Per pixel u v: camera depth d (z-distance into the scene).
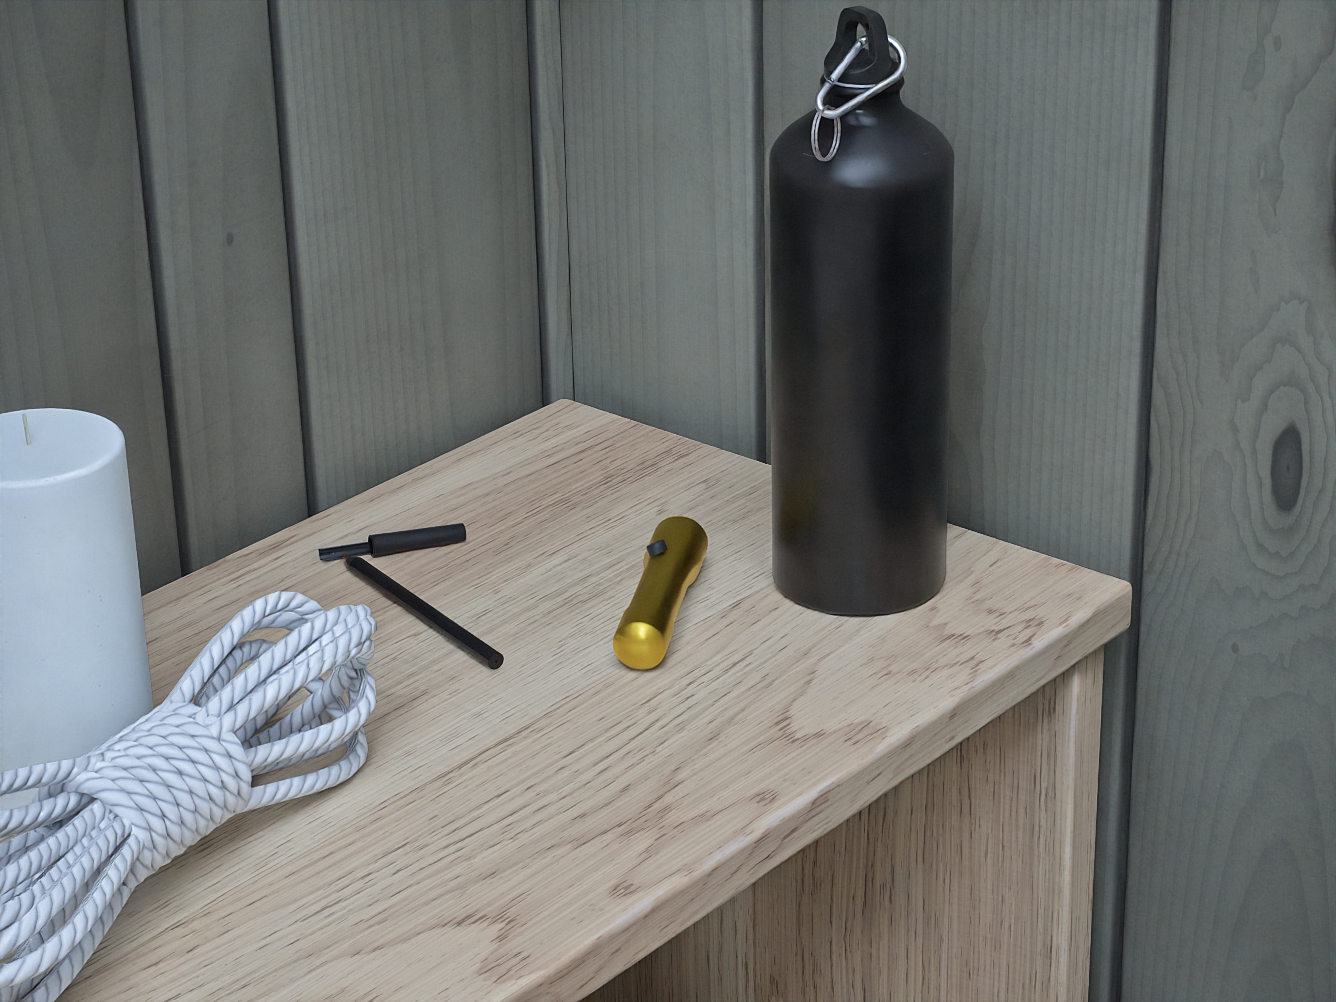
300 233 1.411
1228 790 1.399
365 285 1.454
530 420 1.544
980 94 1.356
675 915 1.150
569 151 1.539
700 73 1.462
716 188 1.481
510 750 1.240
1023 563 1.385
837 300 1.275
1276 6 1.241
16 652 1.155
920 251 1.272
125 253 1.330
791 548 1.341
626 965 1.134
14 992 1.058
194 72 1.334
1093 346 1.362
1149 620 1.395
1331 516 1.310
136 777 1.108
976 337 1.405
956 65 1.359
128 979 1.095
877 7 1.377
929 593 1.348
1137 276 1.333
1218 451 1.337
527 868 1.158
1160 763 1.421
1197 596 1.373
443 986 1.087
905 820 1.473
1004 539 1.436
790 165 1.267
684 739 1.245
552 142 1.531
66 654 1.157
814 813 1.208
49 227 1.293
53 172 1.287
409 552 1.409
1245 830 1.401
